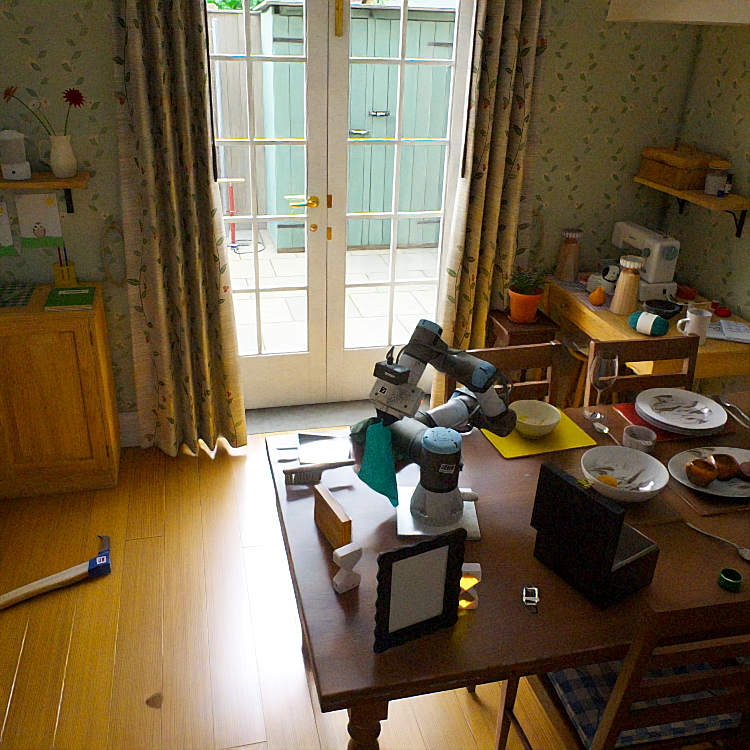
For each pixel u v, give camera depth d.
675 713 1.462
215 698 2.172
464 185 3.101
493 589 1.544
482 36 2.833
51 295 2.818
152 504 3.009
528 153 3.193
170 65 2.734
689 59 3.250
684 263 3.429
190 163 2.780
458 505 1.725
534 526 1.578
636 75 3.224
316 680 1.324
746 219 3.027
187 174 2.826
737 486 1.900
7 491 2.995
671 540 1.711
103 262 3.000
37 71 2.682
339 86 3.169
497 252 3.351
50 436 2.925
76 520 2.899
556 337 3.719
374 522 1.735
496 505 1.811
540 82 3.050
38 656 2.290
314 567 1.587
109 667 2.261
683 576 1.600
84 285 2.986
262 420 3.650
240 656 2.316
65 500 3.014
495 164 3.123
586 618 1.478
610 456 1.930
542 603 1.512
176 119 2.818
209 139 2.770
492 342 3.421
